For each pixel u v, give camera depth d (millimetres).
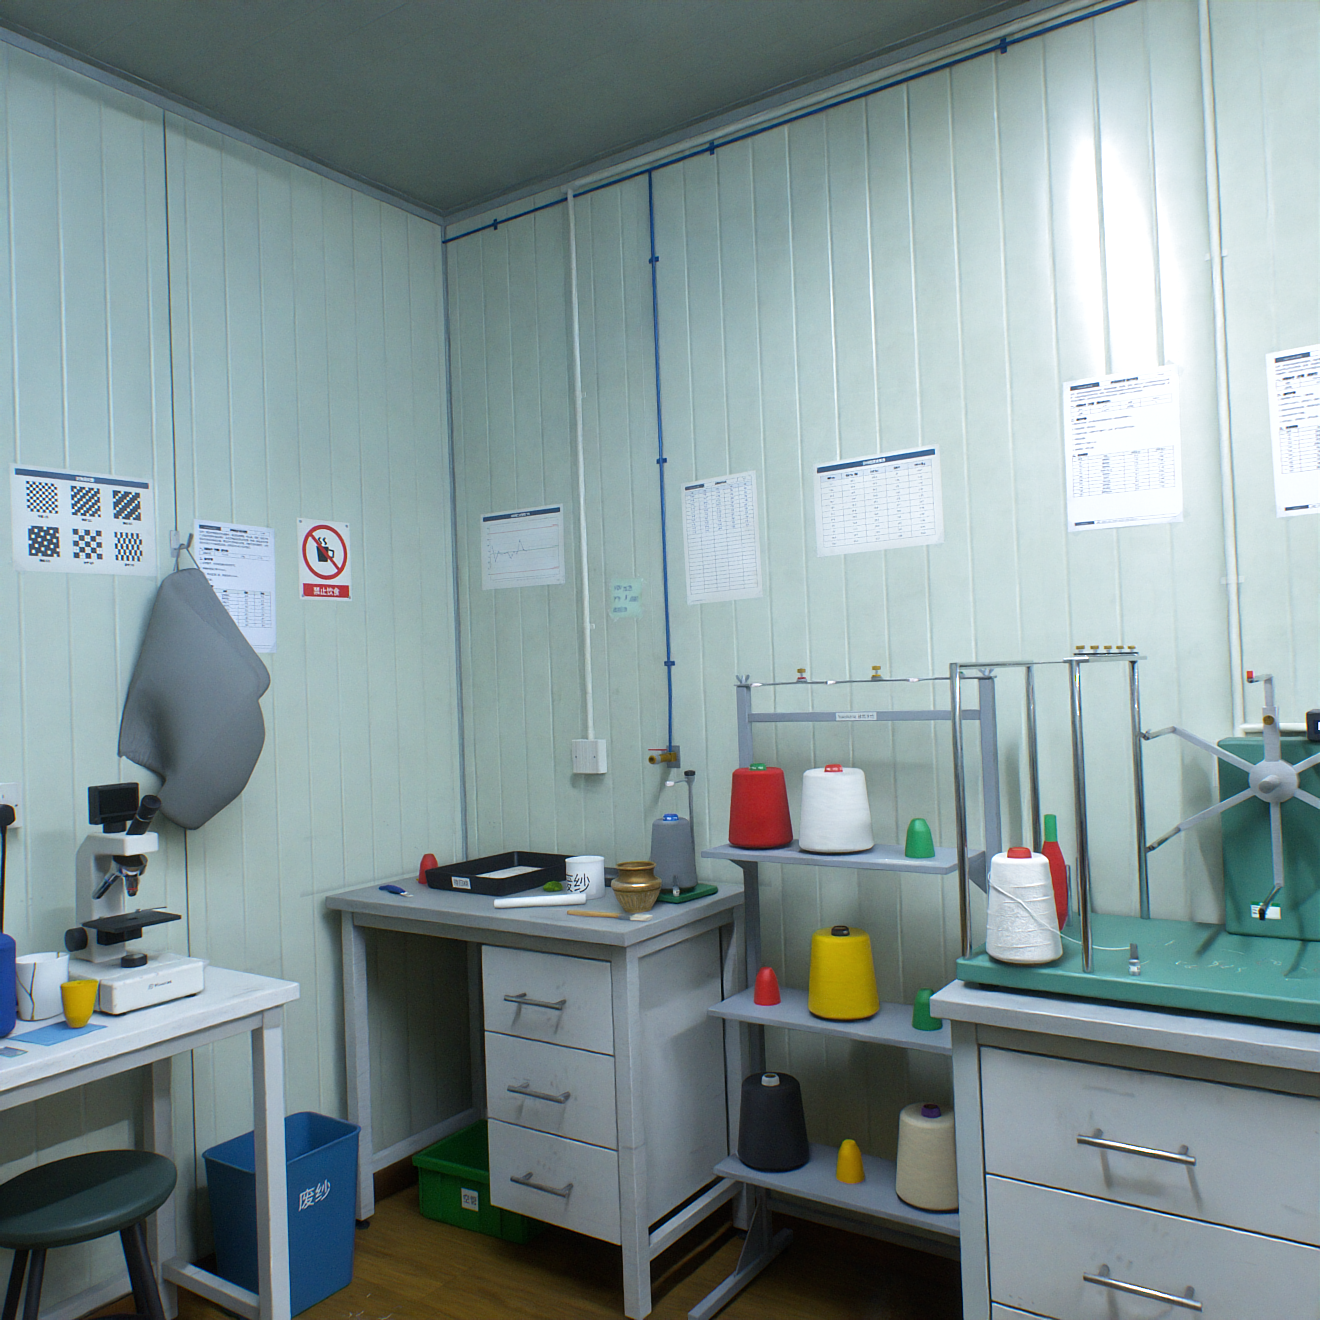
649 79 2505
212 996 2036
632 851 2832
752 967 2460
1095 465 2192
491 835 3105
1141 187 2143
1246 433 2043
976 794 2330
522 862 3000
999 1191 1663
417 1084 2978
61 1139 2215
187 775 2313
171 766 2360
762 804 2260
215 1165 2338
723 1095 2585
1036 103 2254
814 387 2537
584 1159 2300
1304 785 1754
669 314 2760
